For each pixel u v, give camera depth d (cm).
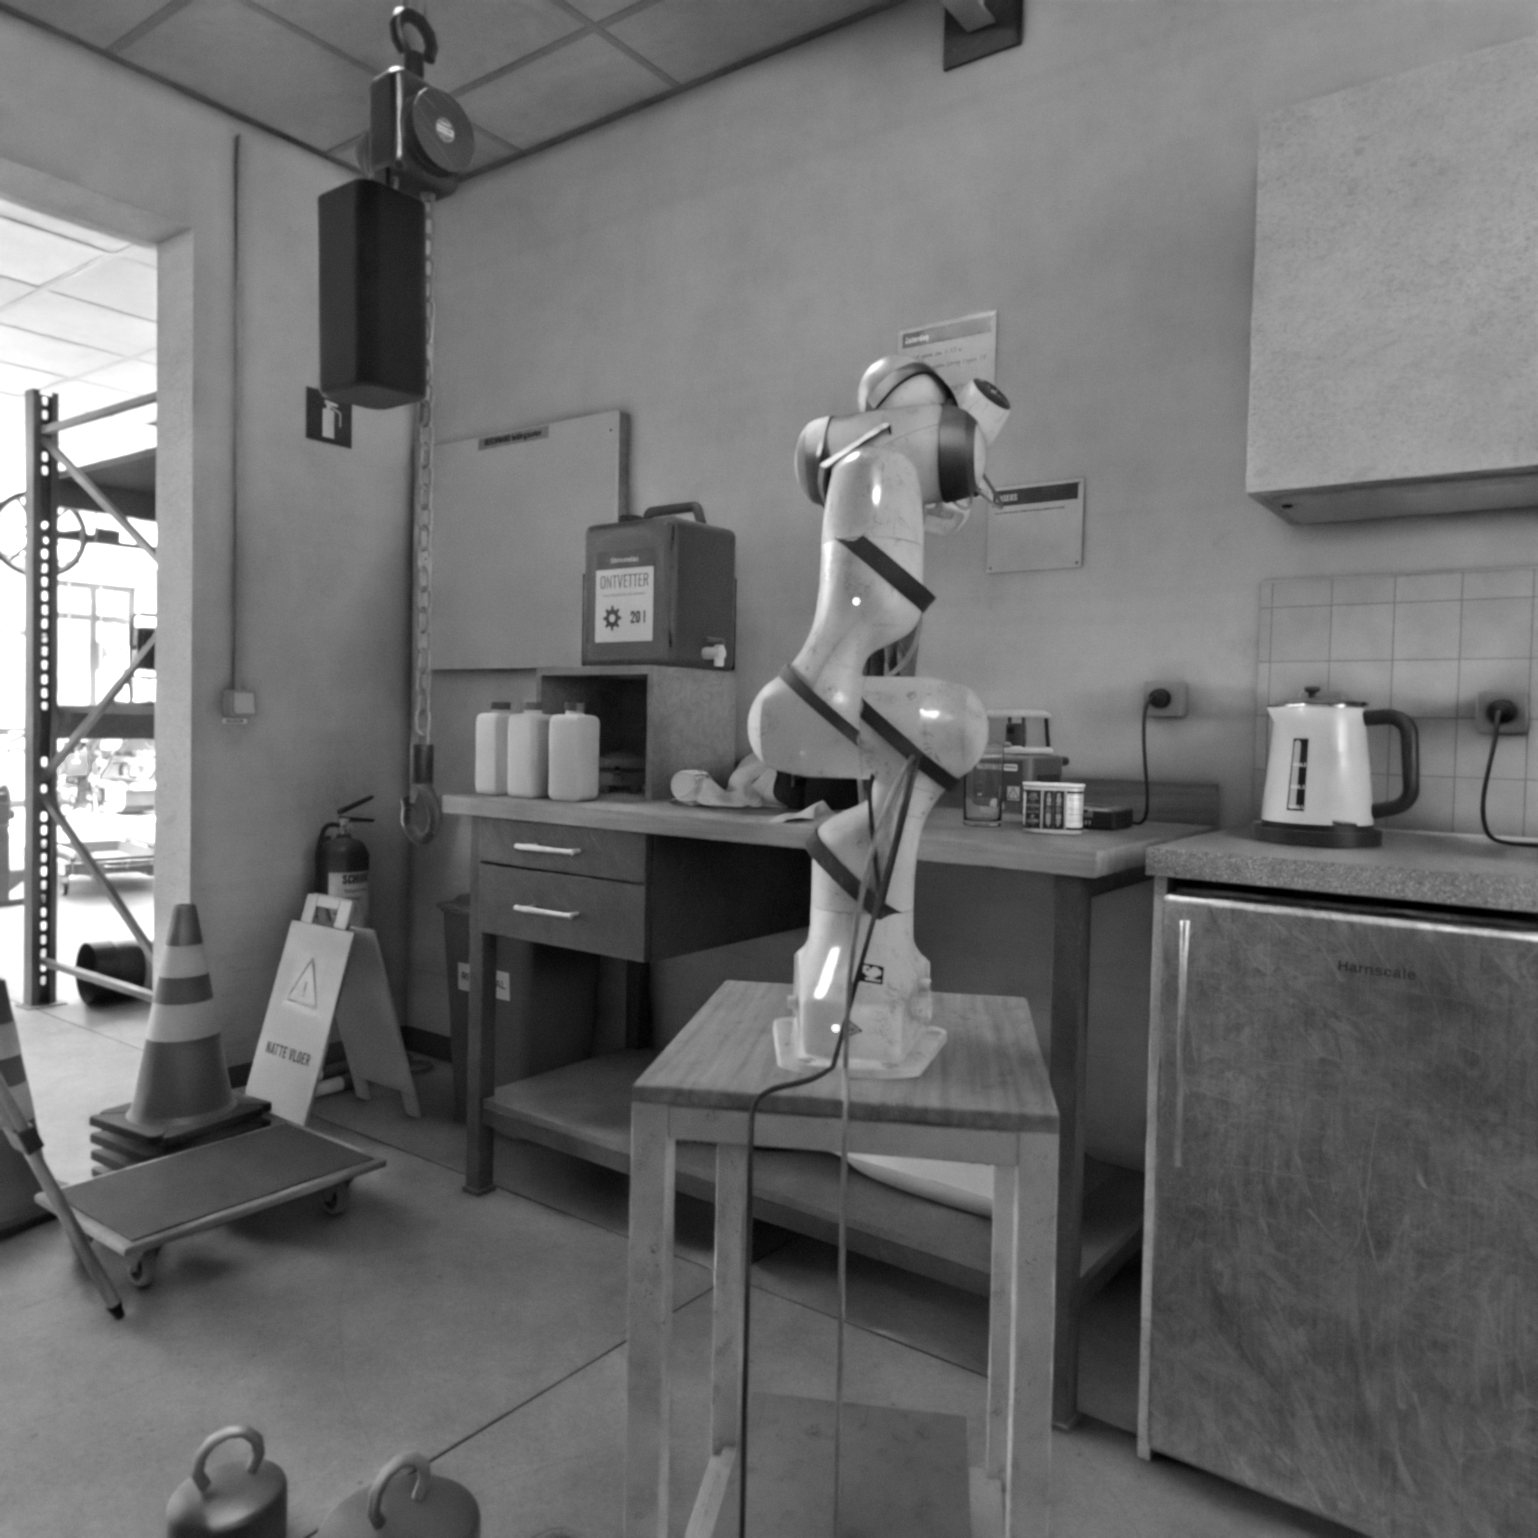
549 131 316.5
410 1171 269.4
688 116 293.7
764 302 280.0
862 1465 127.5
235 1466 149.4
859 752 118.1
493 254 338.7
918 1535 116.7
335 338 124.1
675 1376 187.6
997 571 243.7
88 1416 174.1
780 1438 131.9
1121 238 227.7
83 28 274.4
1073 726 234.6
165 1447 167.1
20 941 525.0
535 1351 194.1
